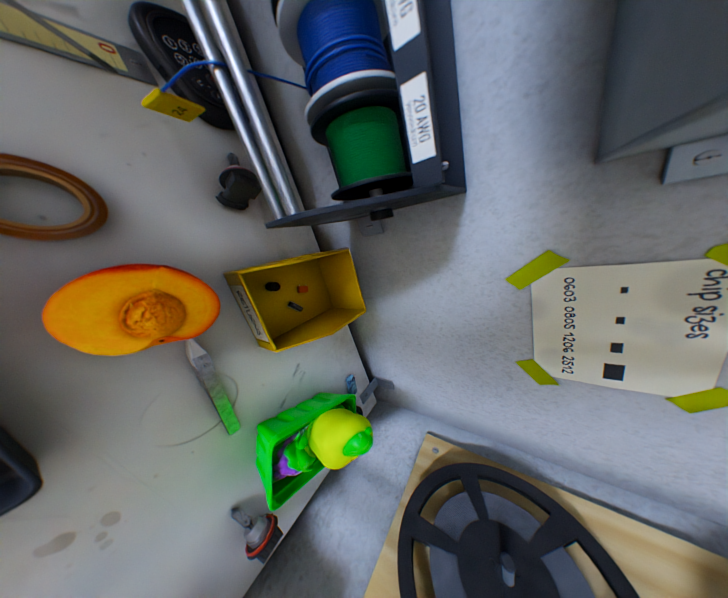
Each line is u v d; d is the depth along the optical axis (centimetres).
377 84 11.2
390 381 37.7
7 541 11.0
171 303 13.2
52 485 12.1
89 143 13.1
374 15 10.9
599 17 11.4
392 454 32.4
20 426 11.3
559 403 23.1
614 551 19.4
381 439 35.0
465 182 17.6
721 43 5.1
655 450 20.3
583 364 19.8
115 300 11.9
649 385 17.9
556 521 19.7
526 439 27.9
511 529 19.8
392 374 36.7
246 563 20.8
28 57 11.5
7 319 11.0
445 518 21.4
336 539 24.6
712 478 18.9
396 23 9.3
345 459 18.2
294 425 20.1
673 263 14.0
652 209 13.5
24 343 11.4
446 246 21.4
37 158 11.7
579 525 19.2
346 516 26.4
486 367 25.8
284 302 23.7
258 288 21.3
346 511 26.8
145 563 15.2
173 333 14.0
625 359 17.9
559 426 24.4
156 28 14.5
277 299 23.0
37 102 11.7
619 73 10.3
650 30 7.9
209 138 18.2
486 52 14.0
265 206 22.3
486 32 13.6
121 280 11.9
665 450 19.8
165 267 13.5
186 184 17.0
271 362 22.9
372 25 10.8
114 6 13.9
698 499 20.3
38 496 11.8
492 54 13.9
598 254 15.8
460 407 31.7
